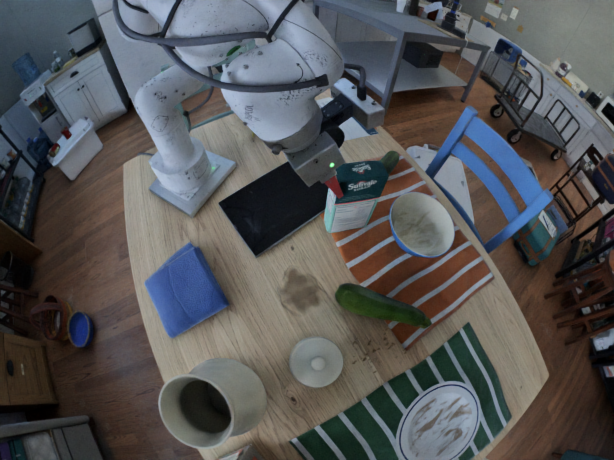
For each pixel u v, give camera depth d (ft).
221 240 1.725
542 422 2.500
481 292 1.573
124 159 5.493
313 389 1.291
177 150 1.538
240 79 0.591
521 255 4.384
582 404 2.391
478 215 4.913
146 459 2.386
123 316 3.654
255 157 2.098
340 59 0.650
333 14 6.680
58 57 3.624
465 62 10.052
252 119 0.702
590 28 2.877
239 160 2.081
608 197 2.868
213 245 1.705
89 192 4.979
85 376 2.940
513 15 5.807
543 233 3.965
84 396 2.725
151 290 1.465
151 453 2.477
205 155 1.790
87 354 3.171
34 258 3.942
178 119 1.394
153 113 1.200
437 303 1.533
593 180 3.287
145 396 3.018
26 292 3.121
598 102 4.030
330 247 1.725
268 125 0.734
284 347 1.409
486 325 1.451
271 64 0.584
